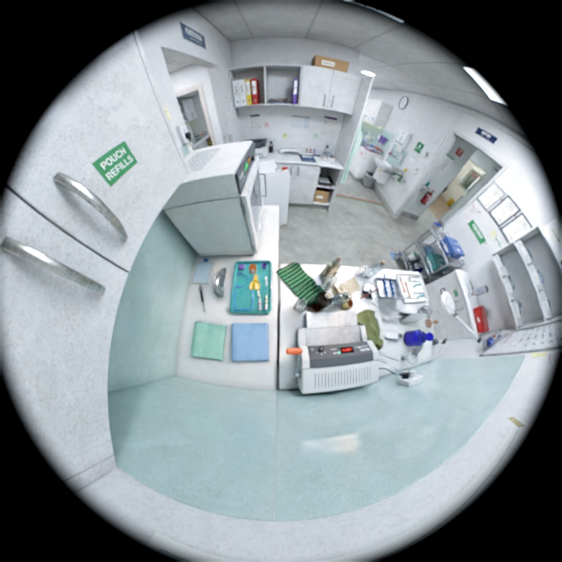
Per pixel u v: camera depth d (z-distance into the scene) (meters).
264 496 0.085
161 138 0.167
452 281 0.977
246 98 0.845
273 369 0.650
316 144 1.587
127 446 0.093
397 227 2.293
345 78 0.537
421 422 0.172
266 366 0.655
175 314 0.681
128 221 0.163
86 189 0.064
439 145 0.794
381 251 2.018
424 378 0.410
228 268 0.863
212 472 0.118
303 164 1.543
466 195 1.461
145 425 0.176
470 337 0.680
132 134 0.101
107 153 0.078
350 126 1.056
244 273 0.846
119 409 0.178
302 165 1.559
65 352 0.055
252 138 1.522
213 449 0.180
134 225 0.178
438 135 0.727
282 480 0.119
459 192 2.681
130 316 0.382
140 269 0.438
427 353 0.632
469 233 0.831
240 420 0.320
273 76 0.687
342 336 0.665
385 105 1.206
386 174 2.103
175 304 0.685
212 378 0.620
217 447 0.189
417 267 1.598
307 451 0.194
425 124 0.815
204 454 0.158
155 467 0.084
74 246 0.075
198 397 0.424
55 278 0.052
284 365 0.658
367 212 2.398
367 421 0.266
